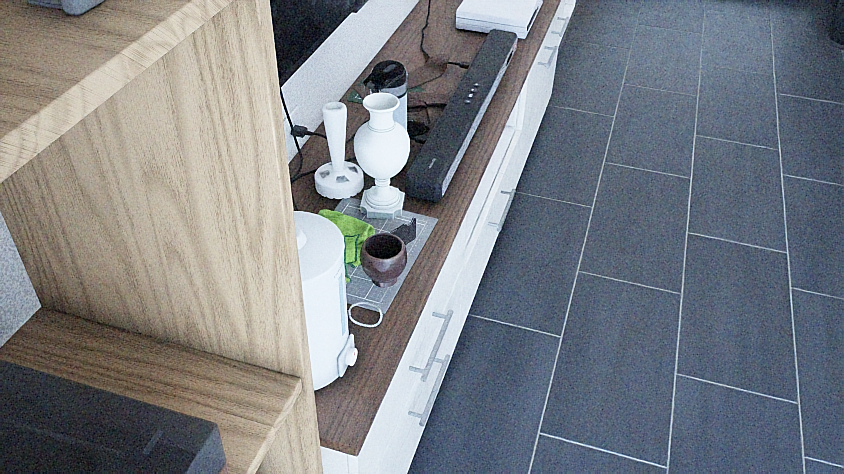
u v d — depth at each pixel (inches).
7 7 21.02
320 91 74.11
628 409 75.01
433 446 71.28
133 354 38.18
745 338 82.59
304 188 67.25
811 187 104.28
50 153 32.70
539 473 69.32
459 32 91.94
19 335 38.99
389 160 59.69
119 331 39.34
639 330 83.17
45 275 38.65
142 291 36.91
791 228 97.33
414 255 60.56
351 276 58.55
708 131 114.77
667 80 126.73
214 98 27.98
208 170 30.39
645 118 117.28
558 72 128.08
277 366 37.33
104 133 30.91
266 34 25.94
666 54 134.00
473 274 78.95
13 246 39.41
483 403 75.20
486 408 74.75
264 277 33.43
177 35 21.26
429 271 59.33
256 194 30.40
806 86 126.15
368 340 53.72
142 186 32.20
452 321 72.36
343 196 65.84
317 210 64.89
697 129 115.14
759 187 104.03
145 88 28.72
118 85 19.27
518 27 89.82
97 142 31.37
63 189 33.94
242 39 25.98
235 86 27.34
